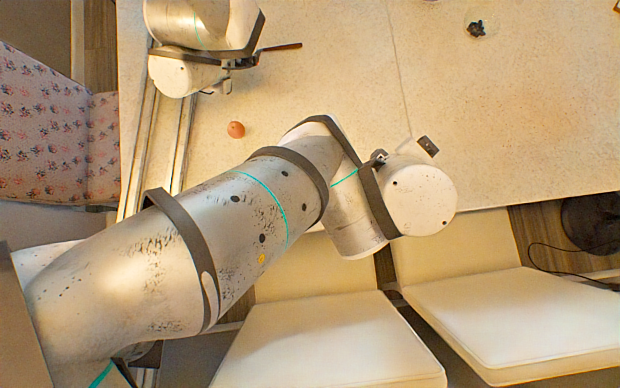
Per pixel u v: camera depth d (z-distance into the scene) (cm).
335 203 41.1
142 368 71.7
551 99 86.4
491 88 87.0
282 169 29.9
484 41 89.4
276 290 106.9
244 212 23.7
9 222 101.6
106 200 113.9
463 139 84.6
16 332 13.7
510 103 86.2
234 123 80.4
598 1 91.3
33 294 15.3
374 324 77.6
